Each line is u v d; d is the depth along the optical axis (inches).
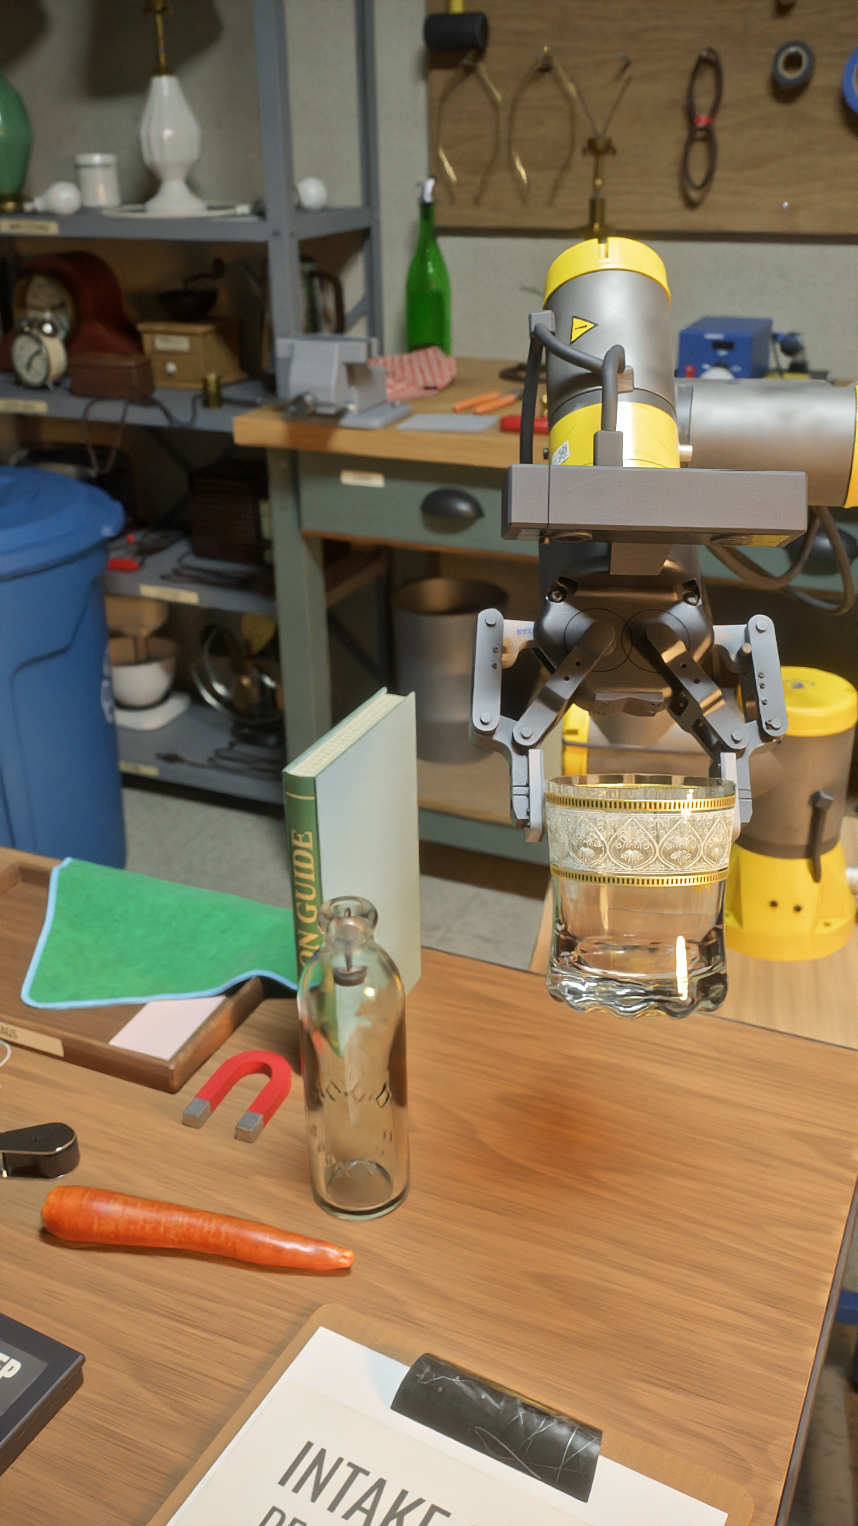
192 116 95.20
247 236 89.10
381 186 98.45
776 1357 26.17
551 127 90.79
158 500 118.00
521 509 21.82
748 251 89.97
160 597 104.33
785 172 86.05
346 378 77.99
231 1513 23.28
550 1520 23.06
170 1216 28.54
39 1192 30.51
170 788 116.58
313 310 99.71
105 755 96.86
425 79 94.07
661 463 24.93
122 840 102.01
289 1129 32.23
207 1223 28.44
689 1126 32.08
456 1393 24.85
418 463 80.37
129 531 115.43
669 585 24.51
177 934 38.97
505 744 23.87
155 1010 36.16
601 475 21.90
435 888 101.02
